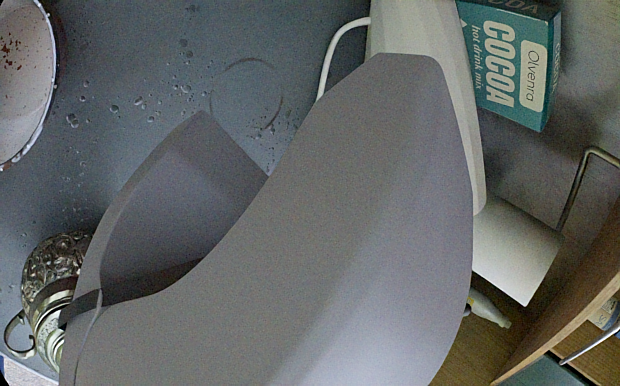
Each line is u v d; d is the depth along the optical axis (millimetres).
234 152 127
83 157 183
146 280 62
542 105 244
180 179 98
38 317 124
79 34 146
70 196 186
